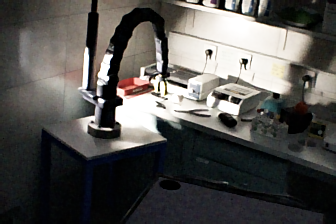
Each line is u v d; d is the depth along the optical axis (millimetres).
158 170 2848
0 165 2730
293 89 3179
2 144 2703
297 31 2795
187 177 1888
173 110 2942
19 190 2896
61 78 2935
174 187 1912
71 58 2957
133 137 2786
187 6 3093
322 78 3021
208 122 2862
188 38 3406
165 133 2971
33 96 2795
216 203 1772
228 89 3103
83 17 2944
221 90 3069
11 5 2505
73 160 3214
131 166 3148
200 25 3399
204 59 3440
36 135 2893
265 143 2689
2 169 2749
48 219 2967
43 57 2778
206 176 2897
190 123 2849
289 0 3067
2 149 2713
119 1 3159
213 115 2965
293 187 2823
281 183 2678
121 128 2809
